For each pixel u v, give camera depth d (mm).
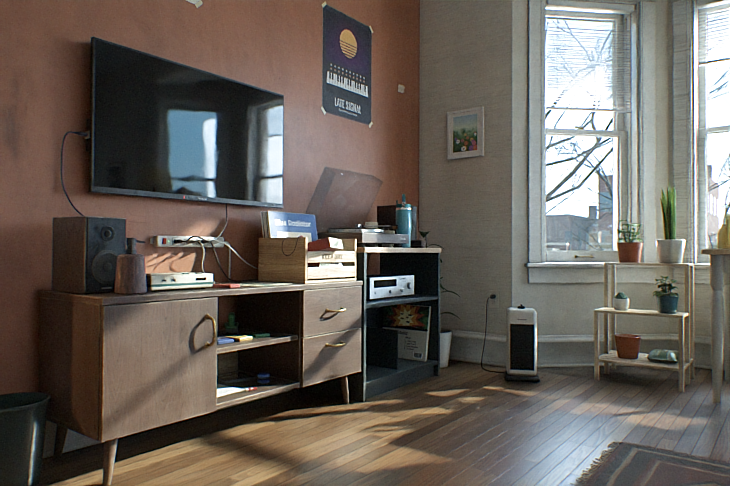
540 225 3546
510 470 1873
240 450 2046
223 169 2515
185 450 2043
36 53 1965
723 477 1810
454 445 2111
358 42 3416
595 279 3590
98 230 1833
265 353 2506
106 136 2088
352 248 2697
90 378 1724
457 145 3769
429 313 3284
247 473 1836
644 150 3641
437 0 3897
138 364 1776
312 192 3086
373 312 3458
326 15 3184
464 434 2238
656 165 3675
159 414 1834
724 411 2581
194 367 1942
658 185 3675
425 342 3260
